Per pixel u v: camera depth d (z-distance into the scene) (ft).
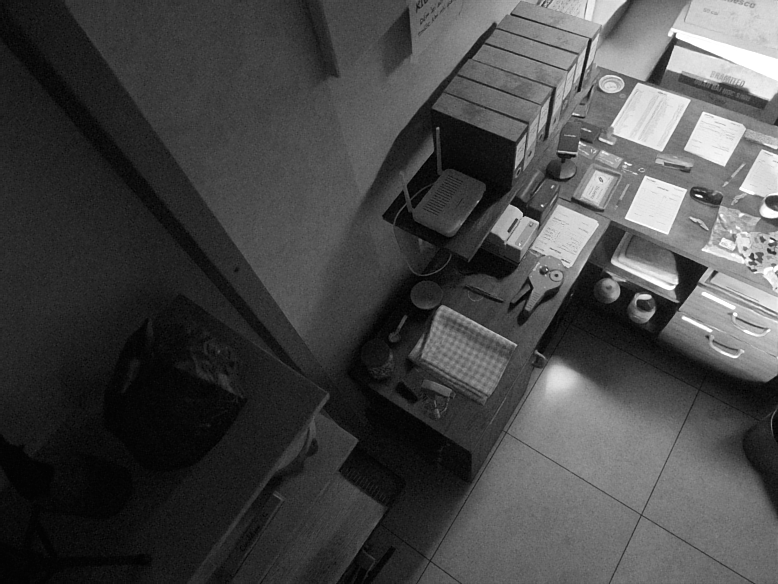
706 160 6.306
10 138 1.960
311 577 5.152
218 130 2.781
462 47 4.620
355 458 5.630
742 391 7.411
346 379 5.999
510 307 5.720
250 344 2.892
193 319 3.005
